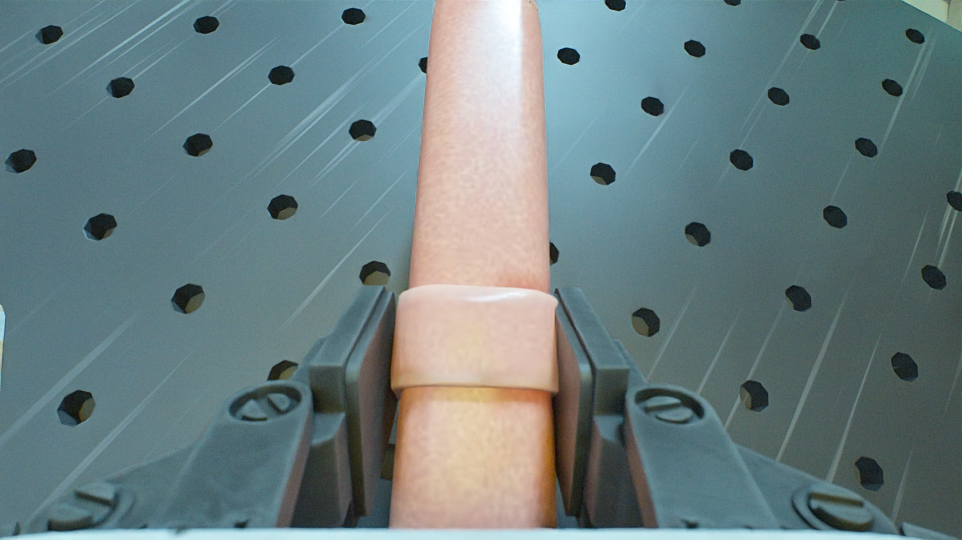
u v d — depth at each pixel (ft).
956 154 0.841
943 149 0.842
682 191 0.759
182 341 0.608
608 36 0.871
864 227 0.765
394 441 0.587
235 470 0.179
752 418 0.635
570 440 0.272
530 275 0.333
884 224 0.770
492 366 0.297
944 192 0.806
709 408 0.224
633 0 0.912
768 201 0.767
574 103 0.806
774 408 0.643
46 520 0.174
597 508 0.243
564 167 0.757
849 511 0.179
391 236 0.687
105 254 0.641
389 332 0.341
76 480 0.541
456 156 0.361
